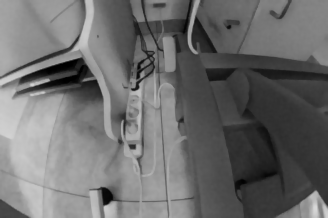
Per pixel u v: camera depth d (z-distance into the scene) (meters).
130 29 0.560
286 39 0.213
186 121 0.163
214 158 0.122
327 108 0.159
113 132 0.322
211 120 0.143
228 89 0.166
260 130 0.291
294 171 0.215
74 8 0.188
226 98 0.159
